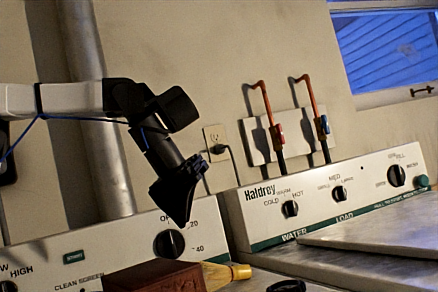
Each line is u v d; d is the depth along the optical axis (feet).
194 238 3.146
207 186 4.048
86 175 3.636
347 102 4.873
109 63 3.865
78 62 3.450
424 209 3.018
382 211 3.387
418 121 5.280
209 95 4.205
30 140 3.504
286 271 2.804
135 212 3.473
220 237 3.226
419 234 2.341
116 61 3.894
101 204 3.385
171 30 4.156
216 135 4.144
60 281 2.749
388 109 5.108
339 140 4.741
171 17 4.178
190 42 4.215
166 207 2.387
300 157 4.504
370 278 2.007
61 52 3.713
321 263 2.509
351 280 2.145
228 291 2.401
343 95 4.866
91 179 3.647
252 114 4.359
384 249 2.312
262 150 4.265
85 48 3.474
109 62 3.867
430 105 5.414
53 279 2.734
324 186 3.666
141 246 2.988
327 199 3.657
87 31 3.511
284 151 4.363
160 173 2.240
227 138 4.208
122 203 3.403
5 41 3.543
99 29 3.878
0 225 3.108
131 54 3.960
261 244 3.349
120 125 3.817
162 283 1.666
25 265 2.683
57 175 3.544
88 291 2.806
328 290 1.985
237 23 4.463
